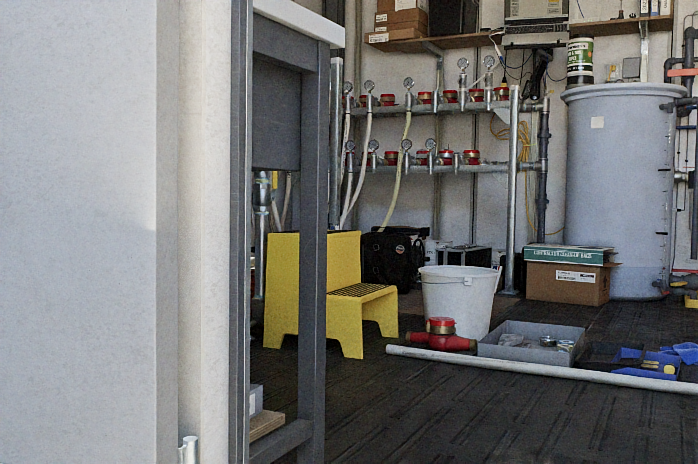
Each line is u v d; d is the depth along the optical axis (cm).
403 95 481.7
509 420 165.2
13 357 66.5
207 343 70.7
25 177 65.1
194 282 69.7
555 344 245.8
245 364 77.2
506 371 211.5
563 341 248.5
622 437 154.5
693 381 202.9
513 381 200.1
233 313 73.5
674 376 195.4
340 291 238.6
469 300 243.3
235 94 72.2
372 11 489.9
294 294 233.3
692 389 187.4
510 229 381.0
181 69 69.3
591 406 177.2
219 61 70.6
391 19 459.4
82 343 64.4
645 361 220.2
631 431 158.5
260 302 244.3
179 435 71.6
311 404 122.4
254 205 244.1
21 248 65.6
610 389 193.2
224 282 73.0
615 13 414.9
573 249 345.3
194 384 70.3
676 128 395.9
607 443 150.6
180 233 70.3
